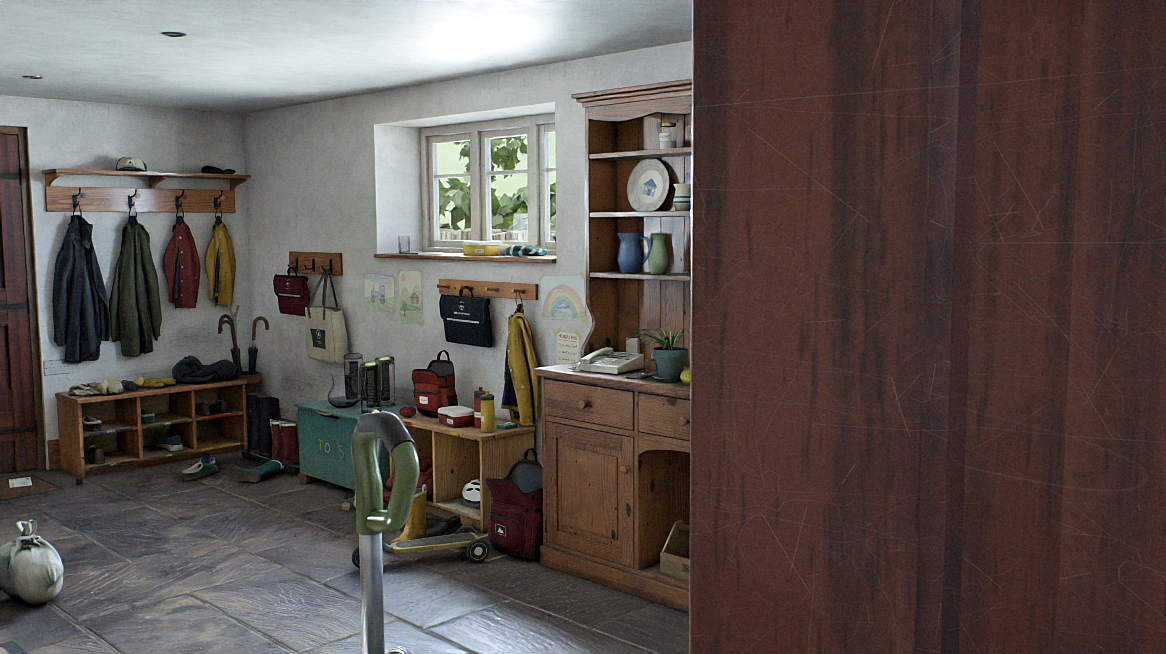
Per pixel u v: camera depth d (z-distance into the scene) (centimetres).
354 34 410.2
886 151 44.1
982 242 44.1
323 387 652.9
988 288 44.2
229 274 688.1
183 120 669.9
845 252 45.1
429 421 524.7
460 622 382.1
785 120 45.6
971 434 45.1
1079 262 42.1
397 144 604.4
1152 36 40.4
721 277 47.4
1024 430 43.9
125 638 369.3
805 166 45.4
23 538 401.5
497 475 496.3
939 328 44.2
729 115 46.5
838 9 44.2
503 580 427.2
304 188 650.5
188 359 663.7
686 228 432.9
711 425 48.2
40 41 422.7
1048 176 42.5
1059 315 42.7
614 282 461.8
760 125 46.0
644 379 402.6
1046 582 43.9
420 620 384.4
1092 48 41.2
